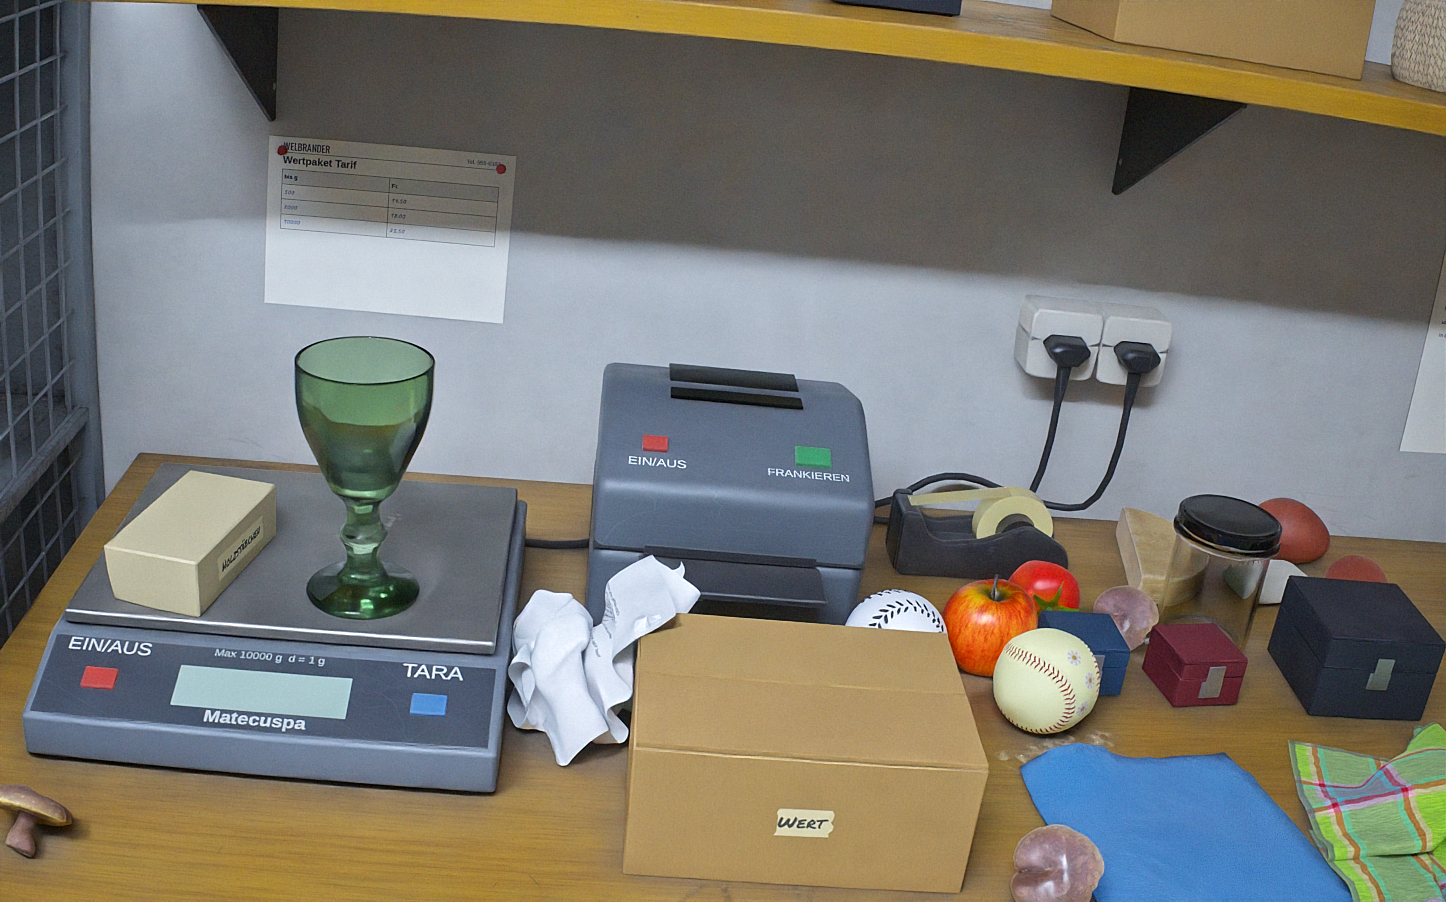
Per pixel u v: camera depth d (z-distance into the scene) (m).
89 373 1.245
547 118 1.212
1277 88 0.955
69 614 0.908
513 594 1.022
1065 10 1.098
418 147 1.212
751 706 0.855
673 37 1.191
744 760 0.816
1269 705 1.097
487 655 0.943
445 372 1.296
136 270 1.238
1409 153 1.266
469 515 1.097
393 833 0.856
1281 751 1.037
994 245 1.280
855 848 0.843
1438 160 1.270
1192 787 0.977
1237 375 1.345
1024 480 1.374
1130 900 0.861
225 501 0.984
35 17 1.053
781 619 1.090
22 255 1.084
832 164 1.243
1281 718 1.080
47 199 1.196
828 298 1.291
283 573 0.985
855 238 1.270
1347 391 1.358
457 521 1.086
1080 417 1.352
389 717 0.891
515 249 1.255
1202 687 1.074
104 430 1.295
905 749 0.829
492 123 1.210
